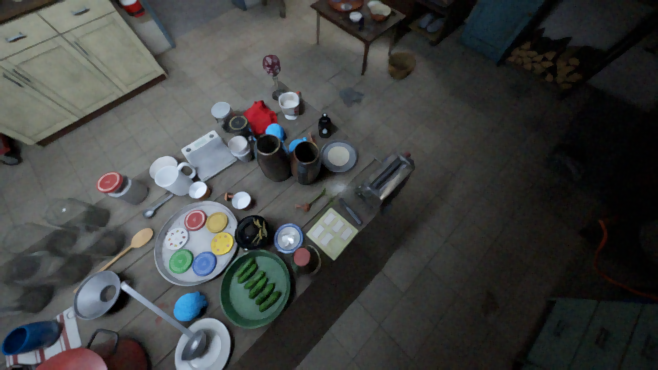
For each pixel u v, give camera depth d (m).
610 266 1.549
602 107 2.129
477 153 1.932
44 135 1.899
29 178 1.862
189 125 2.079
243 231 0.774
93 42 1.747
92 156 1.946
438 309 1.448
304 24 2.696
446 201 1.753
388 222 1.687
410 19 2.483
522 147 1.954
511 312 1.439
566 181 1.817
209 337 0.725
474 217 1.699
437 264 1.562
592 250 1.593
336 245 0.848
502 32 2.175
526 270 1.542
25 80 1.625
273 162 0.813
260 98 1.158
